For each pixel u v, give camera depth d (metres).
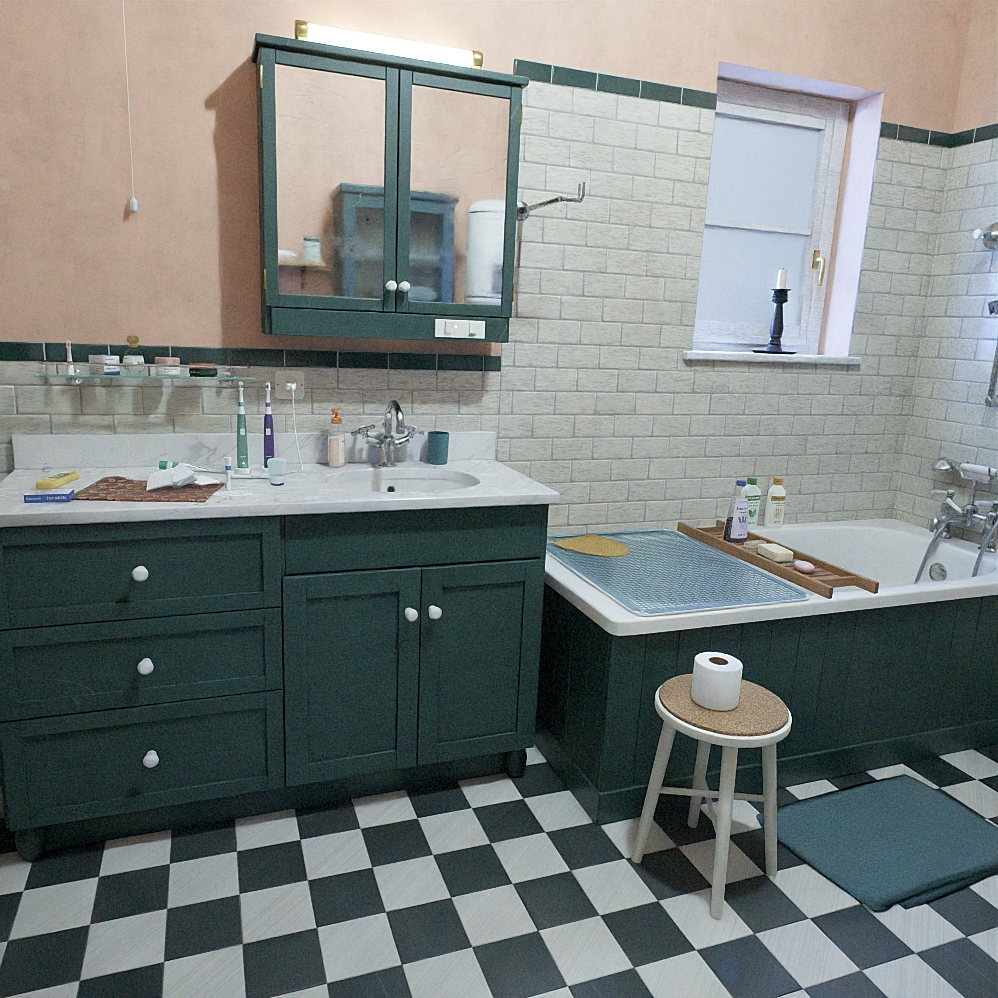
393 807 2.096
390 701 2.031
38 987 1.497
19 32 1.869
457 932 1.678
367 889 1.792
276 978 1.541
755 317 2.975
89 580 1.713
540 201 2.394
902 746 2.406
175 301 2.113
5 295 1.975
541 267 2.442
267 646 1.877
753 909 1.783
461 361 2.415
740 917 1.759
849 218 2.915
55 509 1.662
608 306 2.550
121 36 1.941
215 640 1.838
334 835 1.973
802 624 2.161
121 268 2.051
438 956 1.612
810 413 2.935
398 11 2.148
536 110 2.329
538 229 2.411
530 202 2.383
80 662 1.744
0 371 1.999
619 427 2.662
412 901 1.761
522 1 2.256
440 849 1.938
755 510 2.873
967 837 2.048
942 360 2.949
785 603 2.112
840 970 1.622
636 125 2.449
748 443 2.865
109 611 1.734
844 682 2.269
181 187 2.059
